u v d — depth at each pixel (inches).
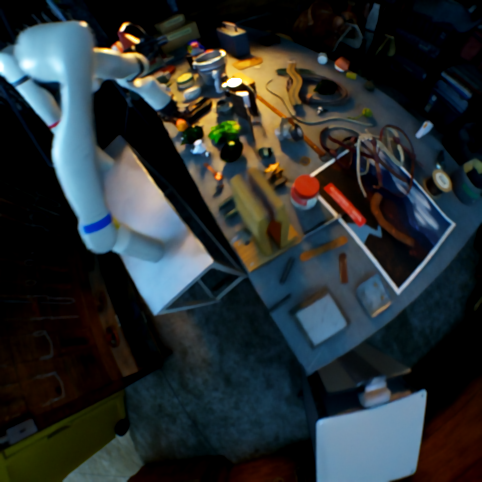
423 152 20.49
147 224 29.06
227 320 56.29
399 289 17.51
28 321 23.21
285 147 23.85
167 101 20.08
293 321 18.87
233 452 44.73
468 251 46.02
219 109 25.46
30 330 22.73
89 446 31.64
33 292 27.41
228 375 52.23
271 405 47.92
